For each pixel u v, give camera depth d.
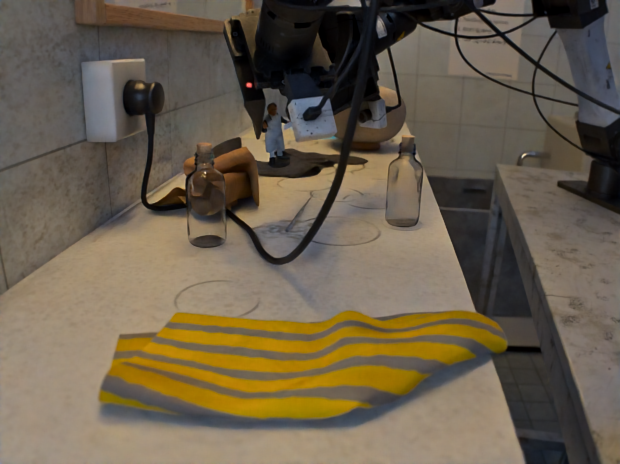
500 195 1.009
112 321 0.368
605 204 0.820
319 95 0.459
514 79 2.061
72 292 0.409
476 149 2.189
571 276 0.557
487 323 0.351
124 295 0.408
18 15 0.391
